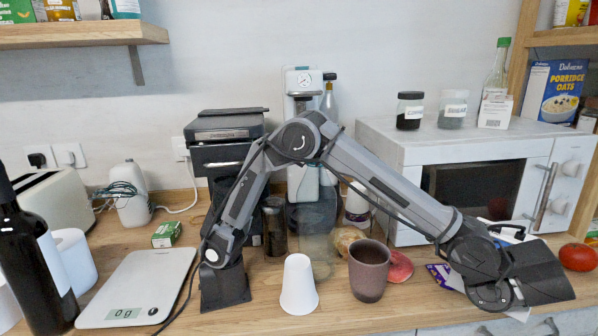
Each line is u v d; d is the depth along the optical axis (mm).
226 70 876
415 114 700
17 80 831
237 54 864
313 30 861
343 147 380
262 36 854
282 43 865
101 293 577
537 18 912
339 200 902
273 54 874
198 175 648
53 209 689
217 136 628
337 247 667
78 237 602
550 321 614
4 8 673
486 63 947
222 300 561
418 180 627
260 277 625
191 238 778
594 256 574
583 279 583
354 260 522
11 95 843
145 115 899
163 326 511
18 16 683
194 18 821
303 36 864
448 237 368
